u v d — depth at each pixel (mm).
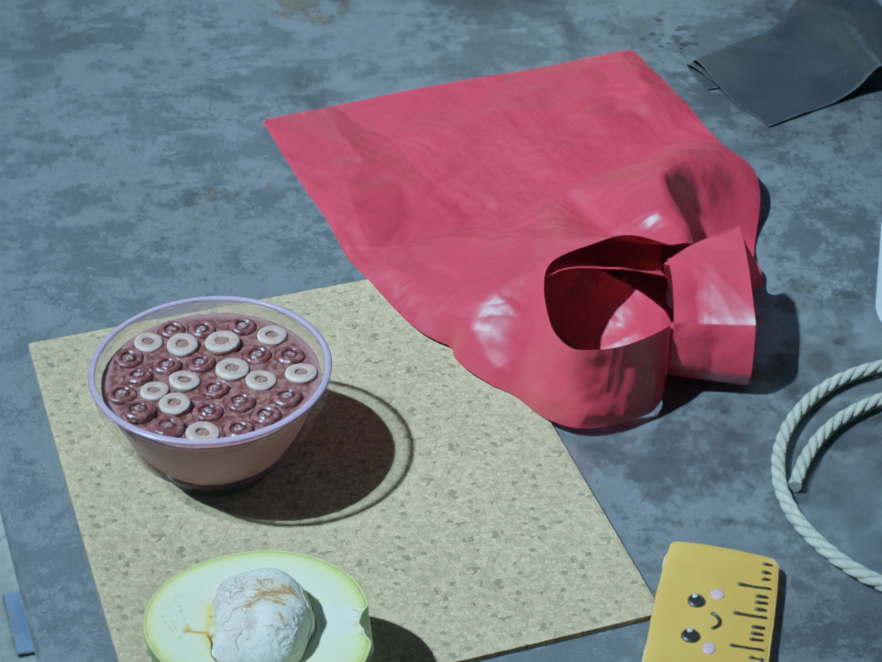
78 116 1432
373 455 1129
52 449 1139
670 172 1271
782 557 1065
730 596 1027
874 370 1183
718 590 1029
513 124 1405
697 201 1293
